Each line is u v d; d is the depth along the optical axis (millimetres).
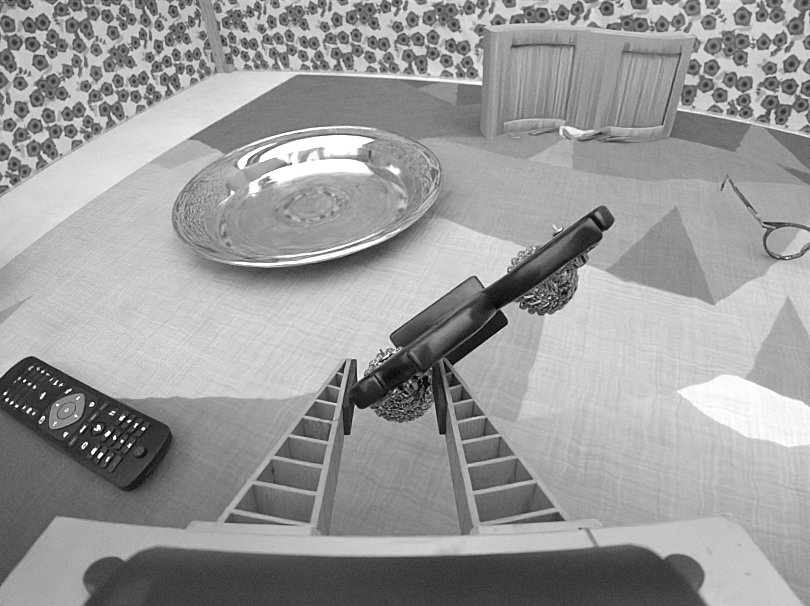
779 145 590
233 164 548
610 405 301
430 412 308
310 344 360
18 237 529
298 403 320
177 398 328
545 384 318
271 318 384
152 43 815
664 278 390
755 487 247
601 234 127
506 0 694
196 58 928
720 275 389
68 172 664
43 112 660
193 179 514
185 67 908
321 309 388
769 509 236
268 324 379
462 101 731
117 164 661
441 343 124
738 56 601
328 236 465
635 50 509
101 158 688
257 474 103
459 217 477
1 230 549
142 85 825
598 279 394
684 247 421
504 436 119
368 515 259
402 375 133
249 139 674
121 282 436
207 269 441
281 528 85
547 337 350
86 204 570
